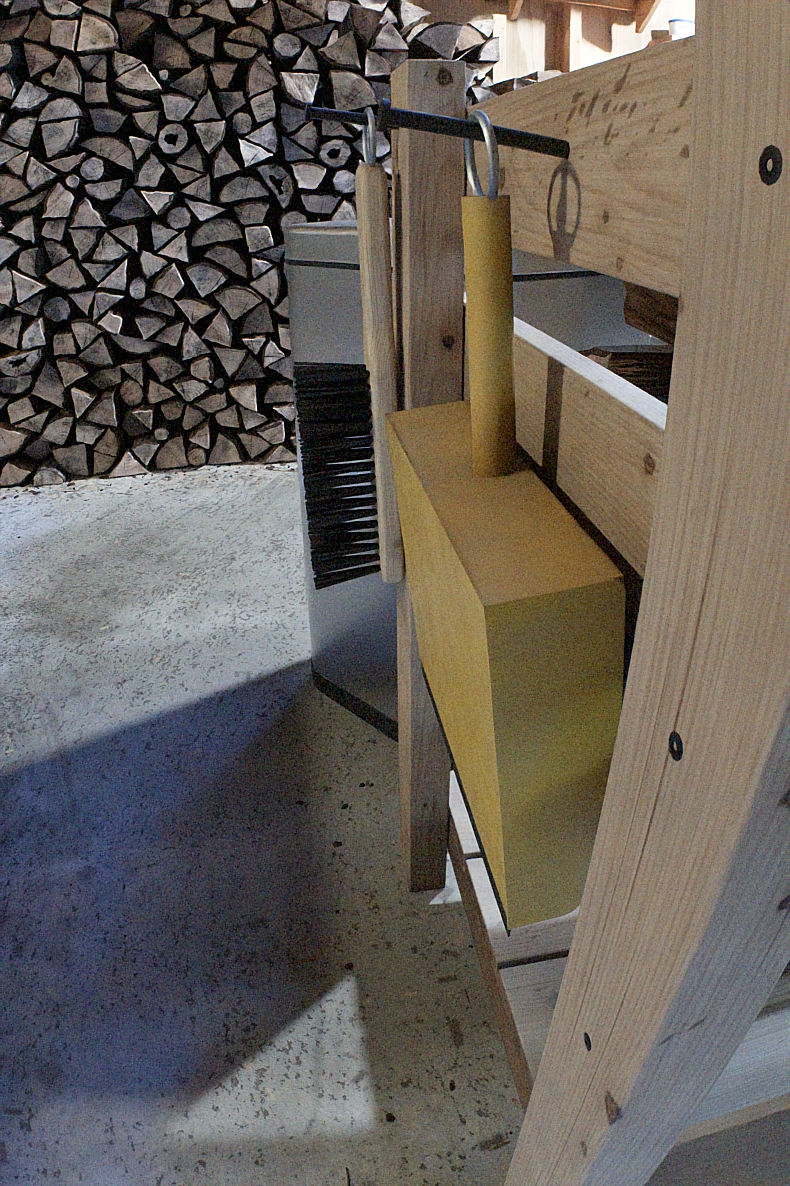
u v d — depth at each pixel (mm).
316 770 935
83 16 1320
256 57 1440
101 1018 624
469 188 454
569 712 291
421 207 461
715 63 126
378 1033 624
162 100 1449
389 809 876
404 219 472
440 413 449
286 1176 503
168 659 1147
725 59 123
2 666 1126
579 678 284
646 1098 219
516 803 311
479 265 310
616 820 220
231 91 1561
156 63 1451
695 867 172
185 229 1746
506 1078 581
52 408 1800
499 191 396
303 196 1617
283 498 1693
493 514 322
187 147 1532
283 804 883
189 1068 586
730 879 160
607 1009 231
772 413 131
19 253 1615
